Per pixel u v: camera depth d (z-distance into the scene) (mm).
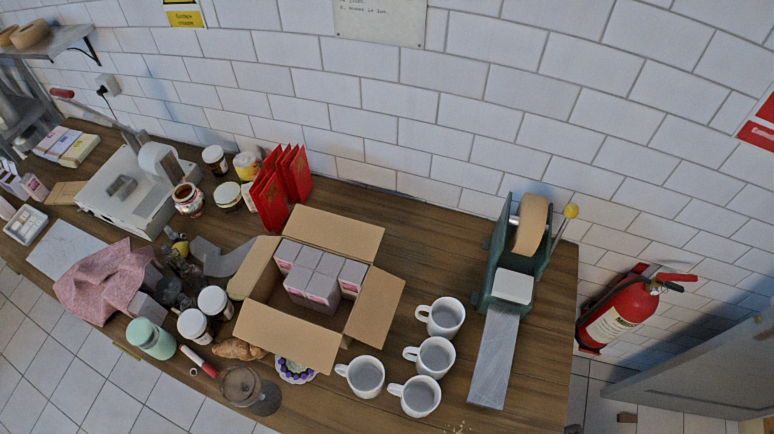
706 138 622
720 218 751
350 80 862
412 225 1071
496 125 822
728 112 559
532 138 812
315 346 749
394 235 1051
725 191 690
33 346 1639
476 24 649
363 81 852
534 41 633
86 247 1021
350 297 908
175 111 1194
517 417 742
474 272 975
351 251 872
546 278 960
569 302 911
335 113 966
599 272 1102
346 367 743
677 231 844
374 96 878
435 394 746
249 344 816
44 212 1118
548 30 606
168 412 1502
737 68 492
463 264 990
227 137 1215
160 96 1152
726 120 573
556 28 596
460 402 770
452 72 754
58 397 1482
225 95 1045
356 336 762
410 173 1057
